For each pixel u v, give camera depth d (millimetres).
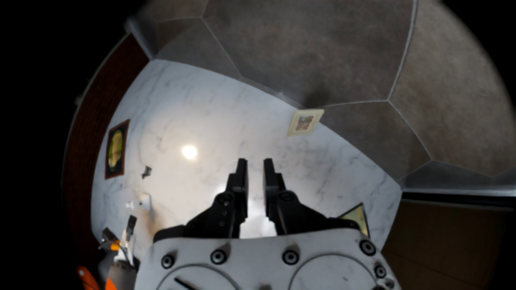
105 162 264
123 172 326
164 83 381
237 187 73
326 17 146
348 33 167
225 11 147
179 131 426
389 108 311
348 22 140
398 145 430
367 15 104
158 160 401
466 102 105
